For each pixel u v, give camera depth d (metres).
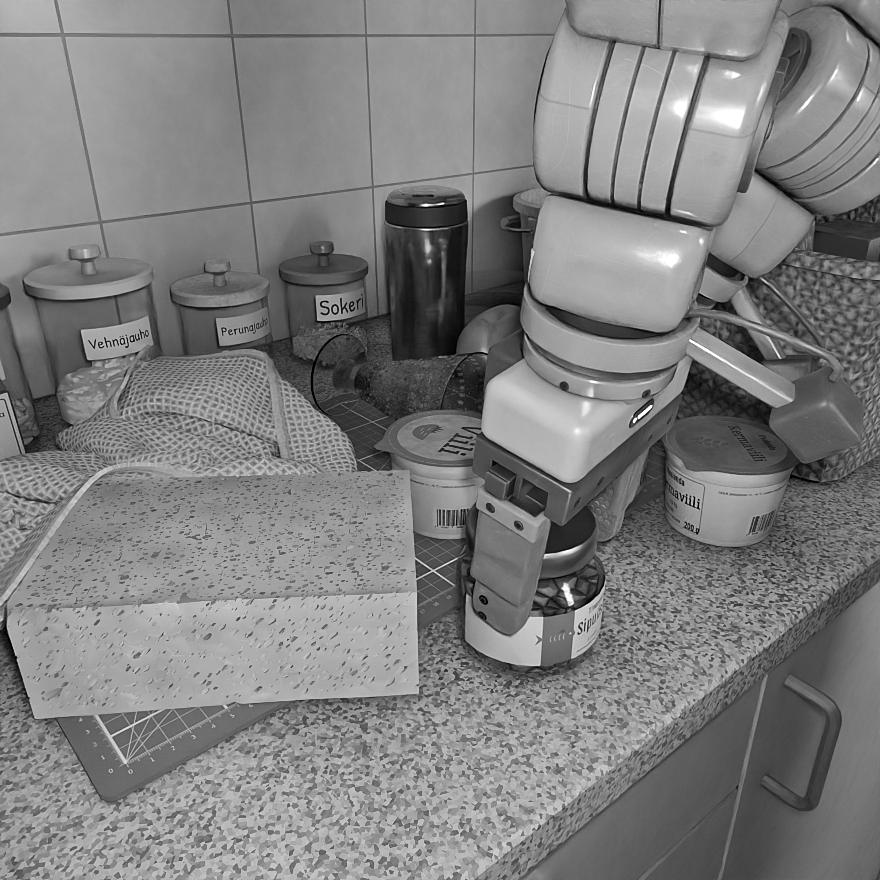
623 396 0.308
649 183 0.256
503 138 0.990
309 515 0.432
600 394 0.307
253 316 0.734
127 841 0.334
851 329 0.530
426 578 0.487
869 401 0.567
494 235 1.036
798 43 0.339
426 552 0.512
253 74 0.768
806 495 0.580
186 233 0.779
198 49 0.729
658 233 0.272
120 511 0.436
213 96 0.751
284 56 0.781
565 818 0.355
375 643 0.384
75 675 0.379
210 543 0.408
